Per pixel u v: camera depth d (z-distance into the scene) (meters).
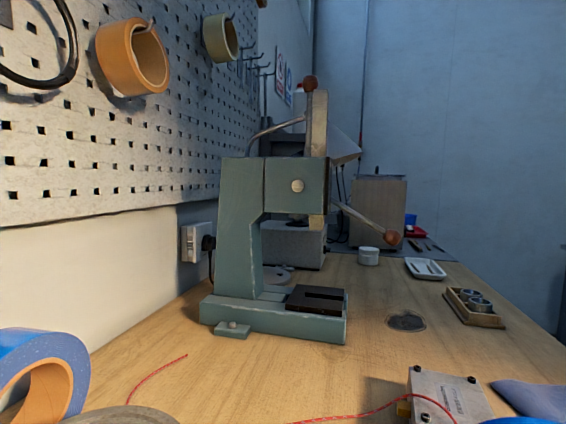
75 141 0.419
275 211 0.553
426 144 2.345
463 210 2.337
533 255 2.260
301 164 0.531
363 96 2.363
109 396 0.393
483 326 0.597
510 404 0.393
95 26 0.442
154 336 0.540
